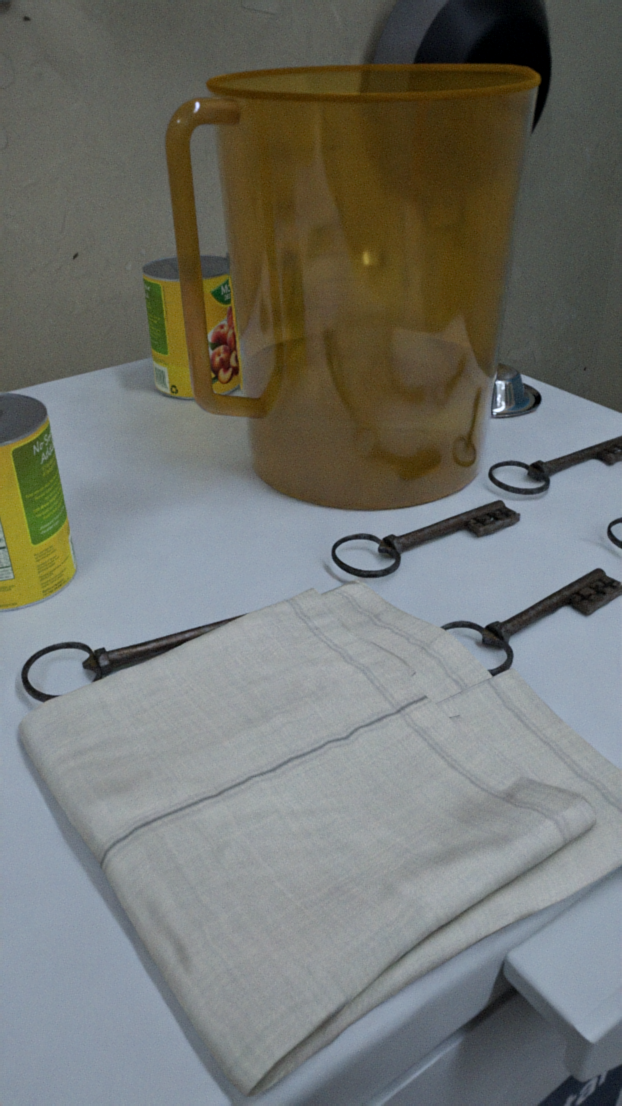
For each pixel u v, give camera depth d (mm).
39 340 994
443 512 591
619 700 434
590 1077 329
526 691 430
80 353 1029
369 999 302
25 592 503
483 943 331
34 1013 306
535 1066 437
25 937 331
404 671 431
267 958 303
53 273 971
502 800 365
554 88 1276
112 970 319
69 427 716
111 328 1038
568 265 1458
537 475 620
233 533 573
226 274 720
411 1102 360
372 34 1073
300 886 332
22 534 485
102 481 637
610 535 545
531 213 1357
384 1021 308
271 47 1005
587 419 713
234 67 990
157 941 315
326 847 350
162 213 1014
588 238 1458
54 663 465
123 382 796
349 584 508
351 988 294
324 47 1042
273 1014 286
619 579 522
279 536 569
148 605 508
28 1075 289
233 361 761
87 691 420
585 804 352
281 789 370
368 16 1060
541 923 348
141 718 404
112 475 644
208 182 1030
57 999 310
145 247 1020
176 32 937
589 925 349
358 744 393
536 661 460
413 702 416
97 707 412
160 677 428
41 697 429
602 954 339
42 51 871
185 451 676
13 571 493
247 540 566
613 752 405
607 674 451
